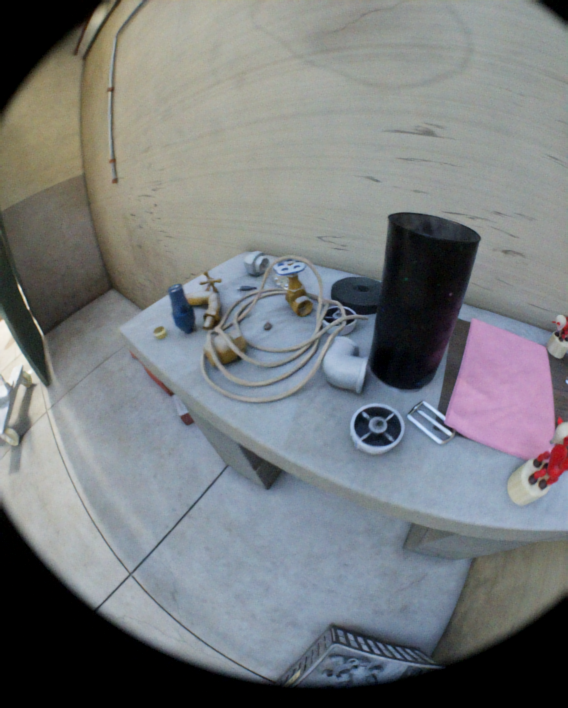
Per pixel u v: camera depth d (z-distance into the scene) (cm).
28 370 86.5
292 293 42.2
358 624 27.8
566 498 12.9
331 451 23.9
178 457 73.2
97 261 162.2
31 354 74.8
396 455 23.1
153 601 23.5
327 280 55.2
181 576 35.5
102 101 70.1
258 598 34.9
